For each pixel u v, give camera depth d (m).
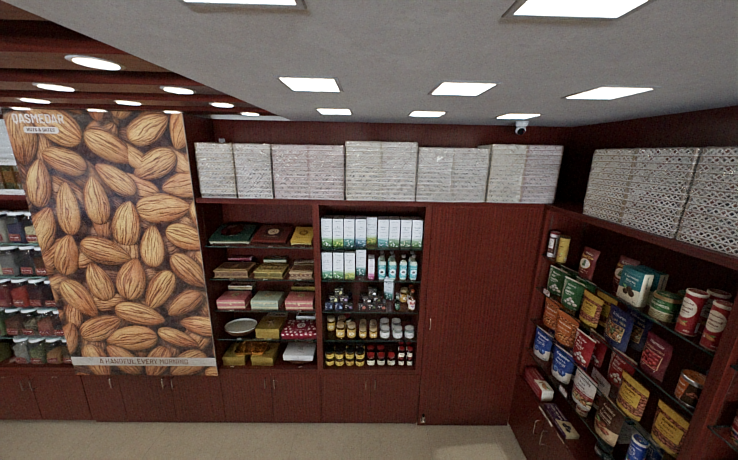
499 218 2.154
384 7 0.493
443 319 2.360
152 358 2.382
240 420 2.588
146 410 2.548
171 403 2.533
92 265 2.173
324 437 2.505
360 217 2.266
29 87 1.219
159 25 0.583
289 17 0.537
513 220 2.159
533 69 0.826
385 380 2.501
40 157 1.974
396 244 2.243
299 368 2.473
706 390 1.096
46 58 0.815
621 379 1.516
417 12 0.508
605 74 0.860
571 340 1.950
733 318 1.018
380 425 2.627
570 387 2.305
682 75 0.855
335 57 0.757
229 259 2.488
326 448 2.413
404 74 0.904
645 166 1.386
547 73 0.862
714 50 0.656
